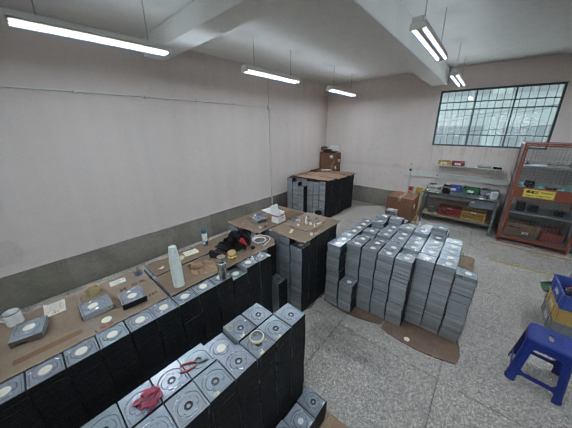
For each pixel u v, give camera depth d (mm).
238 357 1311
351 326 2608
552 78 4056
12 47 2394
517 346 2197
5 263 2688
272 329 1498
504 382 1983
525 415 1739
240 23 2321
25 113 2570
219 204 4850
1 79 2385
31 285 2900
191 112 4009
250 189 5416
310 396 1720
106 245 3456
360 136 6651
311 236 2588
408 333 2497
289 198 5992
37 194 2783
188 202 4317
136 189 3611
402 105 5754
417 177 5951
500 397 1870
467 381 2003
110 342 1307
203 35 2601
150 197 3793
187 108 3943
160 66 3501
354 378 2053
